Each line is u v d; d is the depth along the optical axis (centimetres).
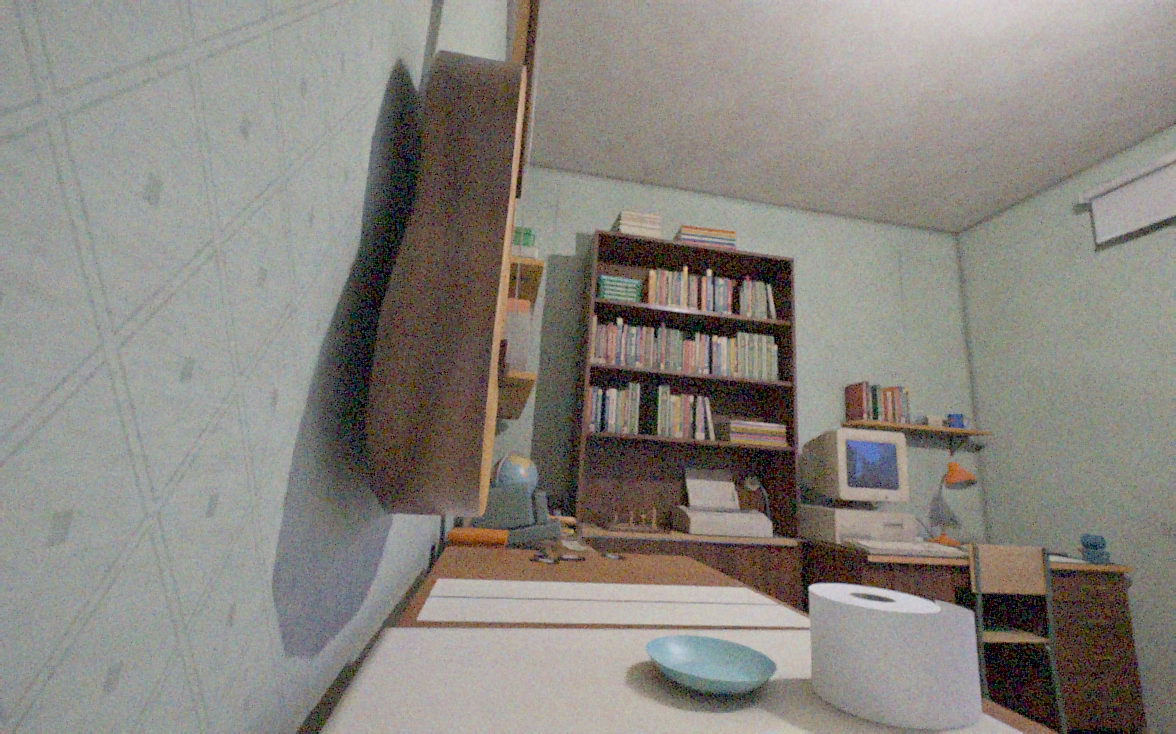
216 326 23.3
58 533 16.0
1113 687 202.7
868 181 271.4
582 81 214.9
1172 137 217.3
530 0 64.8
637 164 269.8
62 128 14.7
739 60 198.9
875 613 41.7
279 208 28.2
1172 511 205.1
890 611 41.4
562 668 46.9
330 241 36.2
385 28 43.9
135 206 17.7
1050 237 263.3
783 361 254.3
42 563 15.5
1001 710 44.1
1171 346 210.7
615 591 78.5
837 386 283.3
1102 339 235.5
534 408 250.3
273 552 32.0
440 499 42.1
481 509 45.4
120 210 17.1
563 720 37.1
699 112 228.6
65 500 16.1
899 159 251.8
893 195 282.7
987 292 295.3
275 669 34.2
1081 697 199.3
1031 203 275.0
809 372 281.9
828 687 43.2
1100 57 187.1
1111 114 213.9
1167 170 210.8
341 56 34.8
